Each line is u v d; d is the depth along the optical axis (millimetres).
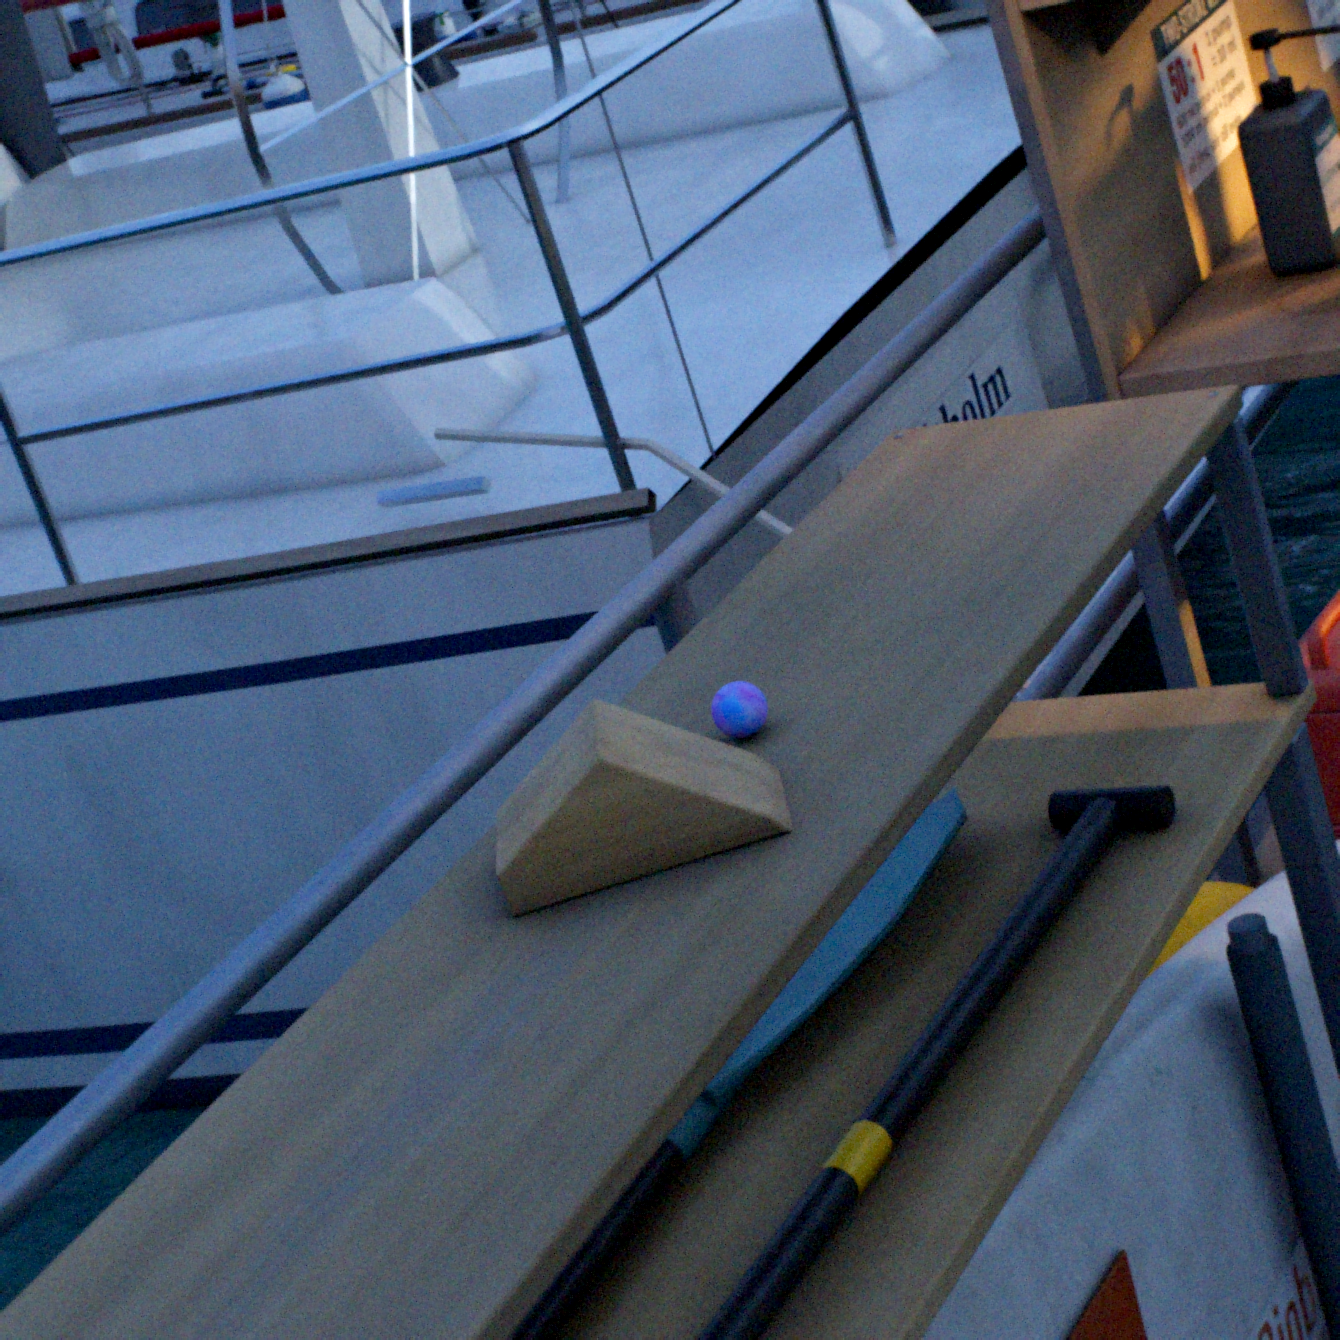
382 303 5474
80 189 8181
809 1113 1960
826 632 2039
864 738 1851
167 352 5662
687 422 5086
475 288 6377
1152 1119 2237
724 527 2954
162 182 8041
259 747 5203
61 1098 5883
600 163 7257
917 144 6388
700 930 1673
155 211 8089
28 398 5692
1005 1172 1827
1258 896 2625
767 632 2075
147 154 8166
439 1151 1530
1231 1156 2343
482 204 7205
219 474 5517
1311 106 3575
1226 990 2409
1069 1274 2086
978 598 2010
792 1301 1765
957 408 5834
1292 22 4087
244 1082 1674
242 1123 1628
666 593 2855
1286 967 2496
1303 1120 2372
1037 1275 2050
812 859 1713
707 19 5109
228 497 5528
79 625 5206
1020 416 2342
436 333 5438
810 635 2044
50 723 5340
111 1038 5728
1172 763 2277
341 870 2418
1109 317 3485
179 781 5307
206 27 11143
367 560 4963
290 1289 1448
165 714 5237
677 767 1767
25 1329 1492
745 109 7164
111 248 8147
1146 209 3603
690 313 5668
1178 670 3645
